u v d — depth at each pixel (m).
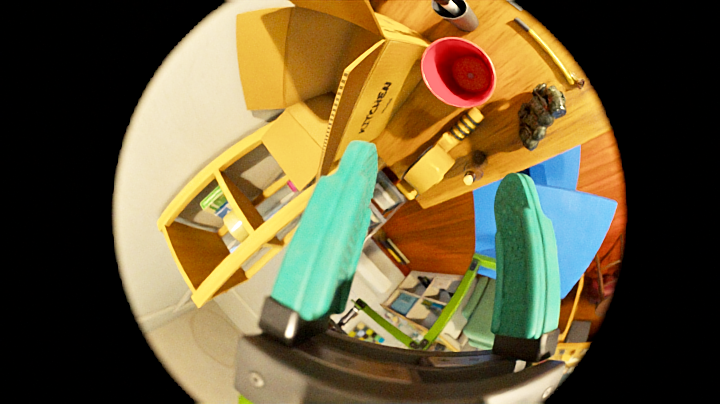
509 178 0.061
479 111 0.220
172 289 0.460
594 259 0.348
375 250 2.770
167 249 0.332
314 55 0.251
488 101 0.196
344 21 0.187
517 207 0.053
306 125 0.371
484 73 0.160
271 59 0.199
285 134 0.372
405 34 0.135
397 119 0.369
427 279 2.446
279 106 0.343
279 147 0.380
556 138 0.132
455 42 0.113
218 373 0.583
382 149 0.479
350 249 0.063
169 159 0.189
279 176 0.871
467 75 0.182
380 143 0.468
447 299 2.048
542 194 0.274
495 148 0.246
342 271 0.057
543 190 0.267
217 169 0.345
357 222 0.064
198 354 0.556
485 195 0.430
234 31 0.092
